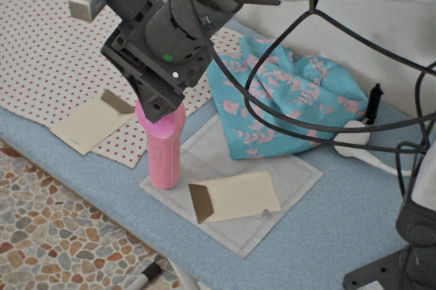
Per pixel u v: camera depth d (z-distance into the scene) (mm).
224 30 1278
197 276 1012
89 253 2060
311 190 1083
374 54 1220
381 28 1183
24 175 2213
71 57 1232
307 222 1050
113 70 1217
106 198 1068
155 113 951
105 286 2000
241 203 1065
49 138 1130
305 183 1089
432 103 1203
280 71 1179
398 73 1212
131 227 1052
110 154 1112
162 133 978
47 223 2115
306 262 1011
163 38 860
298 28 1292
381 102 1190
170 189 1078
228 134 1118
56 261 2042
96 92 1187
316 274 1001
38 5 1306
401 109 1250
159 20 858
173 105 897
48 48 1244
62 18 1288
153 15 900
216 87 1178
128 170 1098
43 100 1175
